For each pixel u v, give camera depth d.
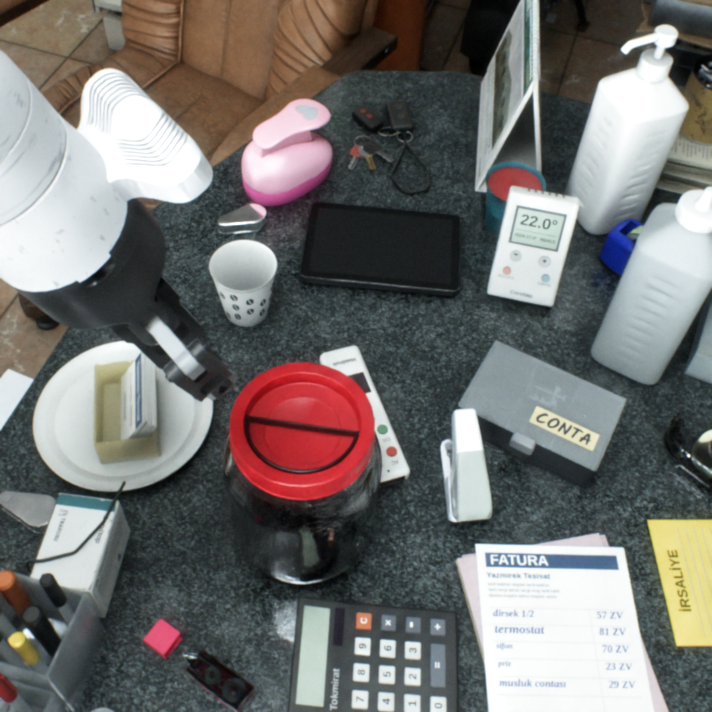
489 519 0.891
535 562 0.856
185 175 0.400
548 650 0.806
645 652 0.811
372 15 1.584
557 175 1.202
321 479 0.689
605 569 0.855
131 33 1.768
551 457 0.905
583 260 1.110
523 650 0.805
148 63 1.756
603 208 1.096
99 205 0.398
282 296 1.054
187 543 0.862
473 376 0.996
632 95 0.991
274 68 1.629
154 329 0.465
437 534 0.879
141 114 0.416
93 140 0.419
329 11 1.504
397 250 1.088
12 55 2.484
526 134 1.249
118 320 0.447
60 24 2.580
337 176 1.182
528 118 1.270
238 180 1.170
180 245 1.096
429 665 0.790
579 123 1.270
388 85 1.304
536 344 1.027
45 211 0.375
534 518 0.894
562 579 0.847
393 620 0.808
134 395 0.899
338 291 1.062
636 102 0.988
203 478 0.905
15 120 0.345
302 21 1.548
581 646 0.809
